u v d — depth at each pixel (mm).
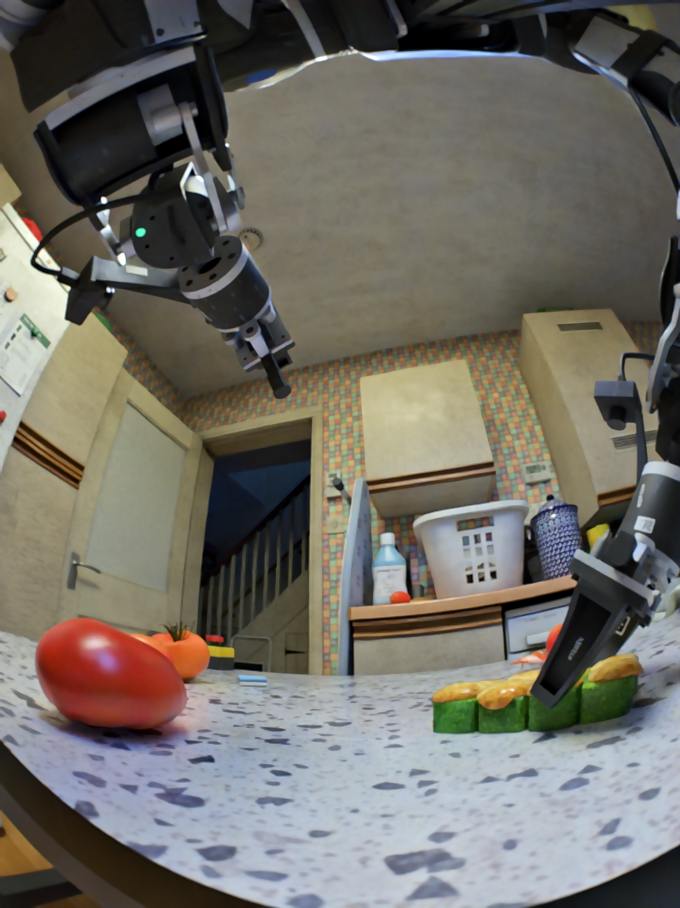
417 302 1822
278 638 2634
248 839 54
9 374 651
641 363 1178
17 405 684
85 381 1219
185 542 1887
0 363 616
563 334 1378
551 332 1403
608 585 114
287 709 290
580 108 621
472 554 944
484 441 1335
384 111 896
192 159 1042
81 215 116
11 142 529
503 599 813
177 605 1698
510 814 55
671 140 471
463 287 1710
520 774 85
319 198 1294
